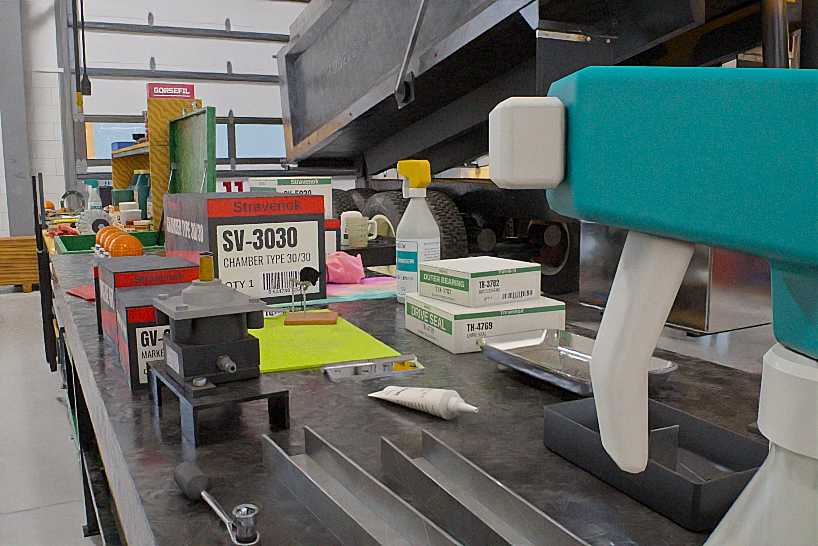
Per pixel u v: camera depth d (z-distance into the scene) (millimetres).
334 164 8391
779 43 4079
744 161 125
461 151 7815
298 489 586
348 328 1218
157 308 802
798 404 137
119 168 4821
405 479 606
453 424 766
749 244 127
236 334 779
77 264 2134
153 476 638
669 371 842
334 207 7116
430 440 652
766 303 3546
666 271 132
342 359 1019
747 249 128
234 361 777
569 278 6854
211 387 734
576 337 1016
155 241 3388
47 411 3779
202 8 8917
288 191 1956
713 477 616
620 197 124
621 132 123
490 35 4701
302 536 532
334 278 1696
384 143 7641
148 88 3419
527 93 5526
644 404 136
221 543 521
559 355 1003
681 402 826
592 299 4033
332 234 2014
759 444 594
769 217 126
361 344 1105
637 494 578
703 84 122
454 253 6025
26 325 5942
